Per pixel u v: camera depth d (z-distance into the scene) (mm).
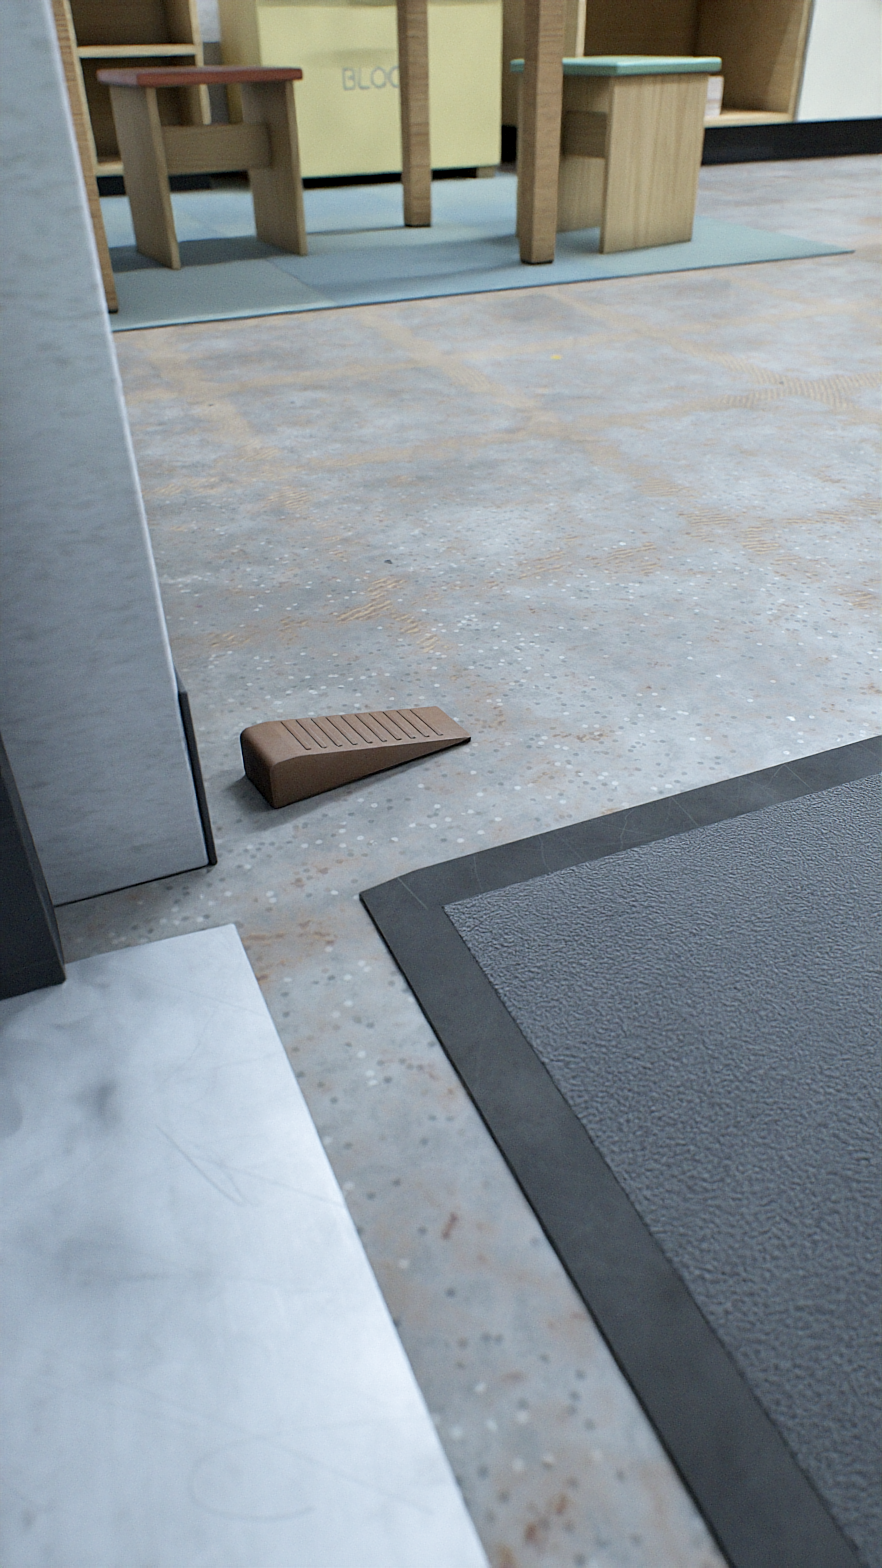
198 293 1648
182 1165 384
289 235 1915
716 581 784
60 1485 299
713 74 3191
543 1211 369
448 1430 314
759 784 566
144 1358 327
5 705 440
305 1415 315
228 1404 317
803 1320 332
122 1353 329
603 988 448
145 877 514
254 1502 295
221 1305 341
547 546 842
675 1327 333
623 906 489
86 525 414
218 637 725
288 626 737
